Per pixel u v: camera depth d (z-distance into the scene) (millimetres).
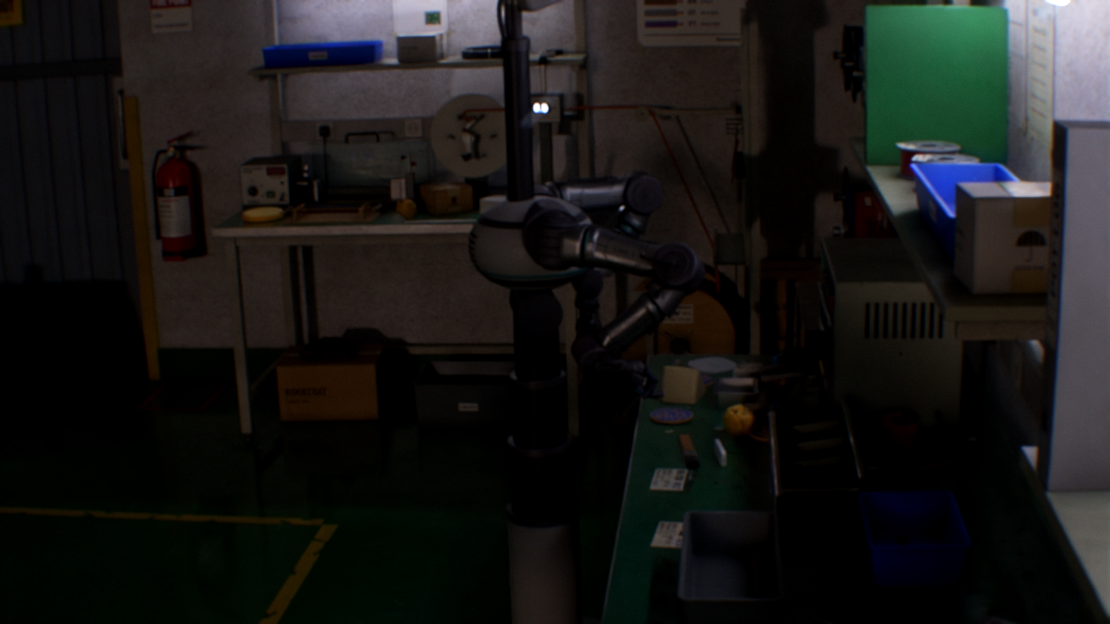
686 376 3143
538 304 2949
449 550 4436
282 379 5606
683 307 5367
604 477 4976
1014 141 2941
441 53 5510
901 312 2828
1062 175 1180
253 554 4440
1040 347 2464
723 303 5668
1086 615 1954
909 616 2139
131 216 6354
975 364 3464
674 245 2694
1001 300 1873
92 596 4156
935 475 2680
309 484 5000
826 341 2957
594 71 5673
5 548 4498
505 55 2871
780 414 2878
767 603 2060
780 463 2769
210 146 5933
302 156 5899
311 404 5629
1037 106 2687
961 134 2867
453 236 5152
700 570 2331
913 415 2771
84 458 5300
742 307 5714
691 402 3138
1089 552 1117
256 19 5773
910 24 2823
